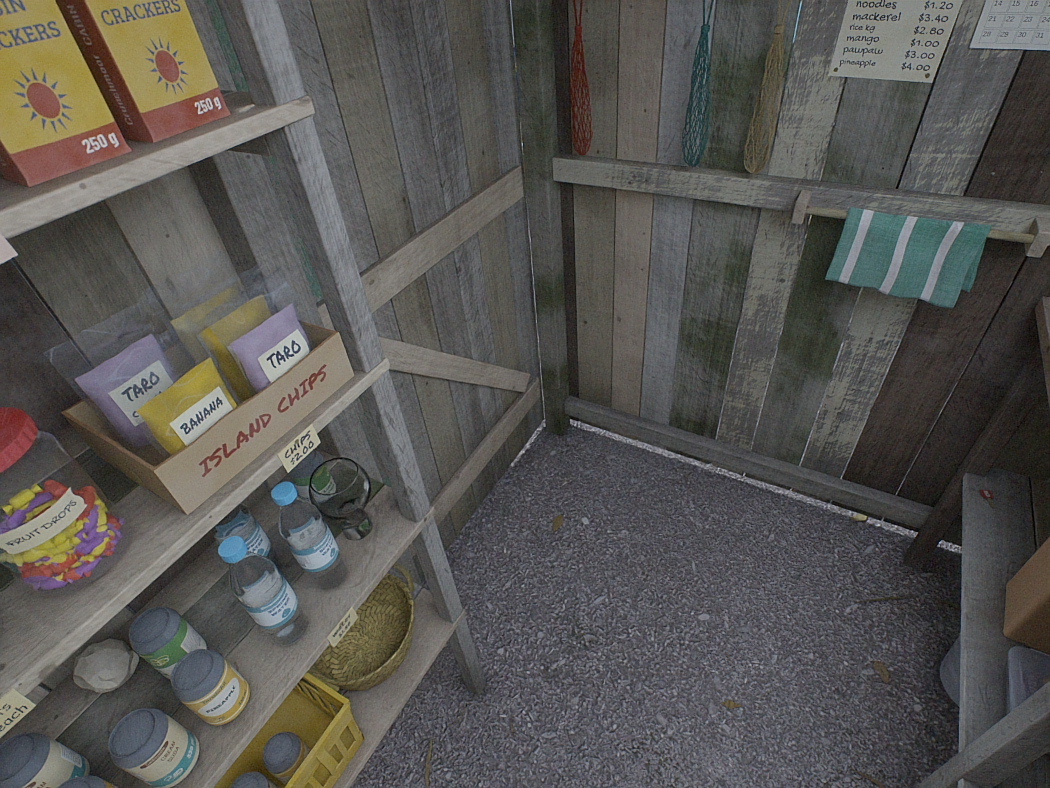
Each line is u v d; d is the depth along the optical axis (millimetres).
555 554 1954
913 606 1702
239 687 815
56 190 447
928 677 1550
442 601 1275
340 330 800
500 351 1921
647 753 1474
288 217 1057
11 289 708
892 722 1476
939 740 1436
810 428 1821
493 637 1749
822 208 1307
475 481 2022
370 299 1278
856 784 1382
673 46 1363
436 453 1745
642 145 1546
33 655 539
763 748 1459
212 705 775
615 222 1746
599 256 1838
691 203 1576
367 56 1112
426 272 1460
